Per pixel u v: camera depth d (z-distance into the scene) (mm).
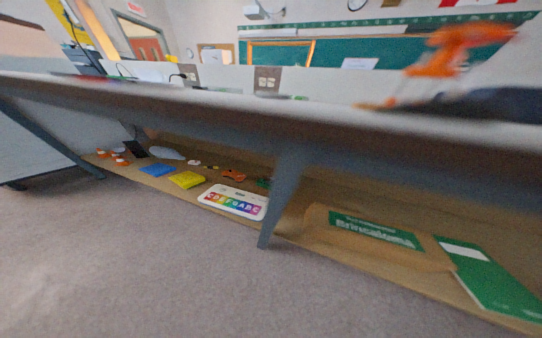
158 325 395
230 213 536
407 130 79
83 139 852
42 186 836
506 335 440
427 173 124
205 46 3294
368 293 506
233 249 604
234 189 628
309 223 429
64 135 782
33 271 477
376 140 89
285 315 436
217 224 708
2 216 644
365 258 427
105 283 466
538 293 383
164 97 132
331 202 648
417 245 383
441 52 172
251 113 109
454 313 477
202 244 611
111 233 618
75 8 603
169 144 1103
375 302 485
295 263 575
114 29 2544
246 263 559
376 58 2419
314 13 2324
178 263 537
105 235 608
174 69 617
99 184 896
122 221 676
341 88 443
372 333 418
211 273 518
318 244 454
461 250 475
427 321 453
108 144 965
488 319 326
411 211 642
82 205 739
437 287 374
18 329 368
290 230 492
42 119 700
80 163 817
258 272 534
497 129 99
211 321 411
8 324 373
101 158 818
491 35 144
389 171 136
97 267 503
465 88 179
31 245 548
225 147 929
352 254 434
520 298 363
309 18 2384
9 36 556
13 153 671
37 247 543
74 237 589
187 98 123
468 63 2107
